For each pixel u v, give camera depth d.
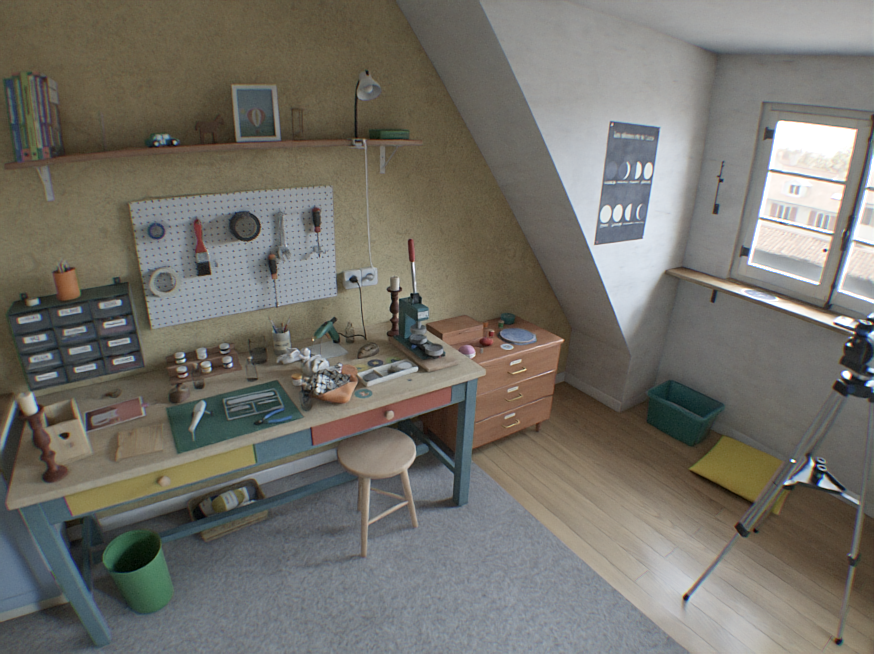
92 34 1.355
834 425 2.240
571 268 2.629
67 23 1.299
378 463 1.843
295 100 1.816
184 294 1.829
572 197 2.136
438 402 1.942
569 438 2.791
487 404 2.441
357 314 2.327
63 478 1.256
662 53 2.134
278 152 1.856
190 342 1.930
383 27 1.887
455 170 2.335
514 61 1.718
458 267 2.560
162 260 1.739
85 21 1.327
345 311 2.285
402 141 1.918
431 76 2.085
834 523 2.086
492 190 2.501
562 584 1.854
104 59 1.406
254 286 1.977
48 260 1.530
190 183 1.718
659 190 2.480
